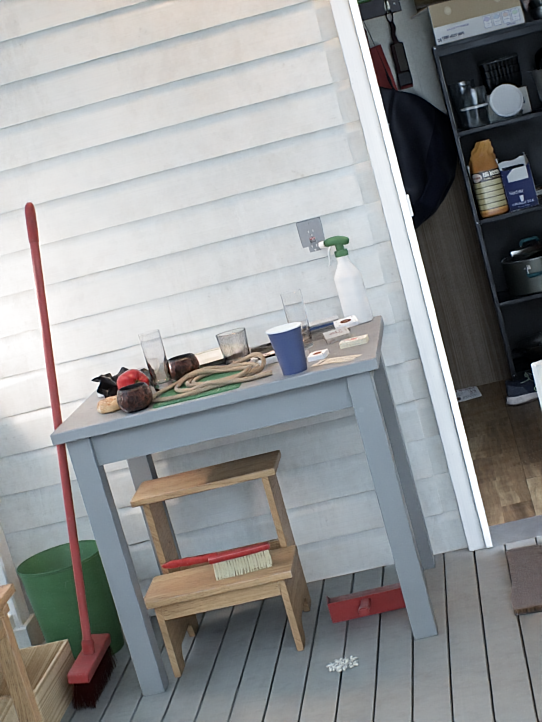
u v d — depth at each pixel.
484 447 5.033
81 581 3.618
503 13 5.407
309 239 3.888
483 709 3.002
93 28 3.820
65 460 3.555
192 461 4.051
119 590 3.511
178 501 4.080
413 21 5.723
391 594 3.693
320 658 3.514
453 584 3.779
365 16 5.720
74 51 3.835
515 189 5.559
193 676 3.613
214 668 3.630
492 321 5.951
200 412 3.420
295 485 4.040
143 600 3.565
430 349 3.890
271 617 3.893
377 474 3.395
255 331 3.957
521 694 3.025
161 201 3.901
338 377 3.328
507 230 5.851
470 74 5.733
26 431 4.072
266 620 3.880
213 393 3.380
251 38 3.791
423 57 5.750
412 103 5.658
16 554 4.152
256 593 3.575
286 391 3.391
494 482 4.588
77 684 3.560
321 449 4.010
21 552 4.150
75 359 4.012
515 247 5.863
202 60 3.812
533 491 4.389
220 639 3.826
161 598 3.582
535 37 5.682
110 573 3.503
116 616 3.954
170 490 3.729
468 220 5.872
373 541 4.059
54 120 3.881
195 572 3.723
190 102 3.839
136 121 3.861
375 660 3.413
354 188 3.851
